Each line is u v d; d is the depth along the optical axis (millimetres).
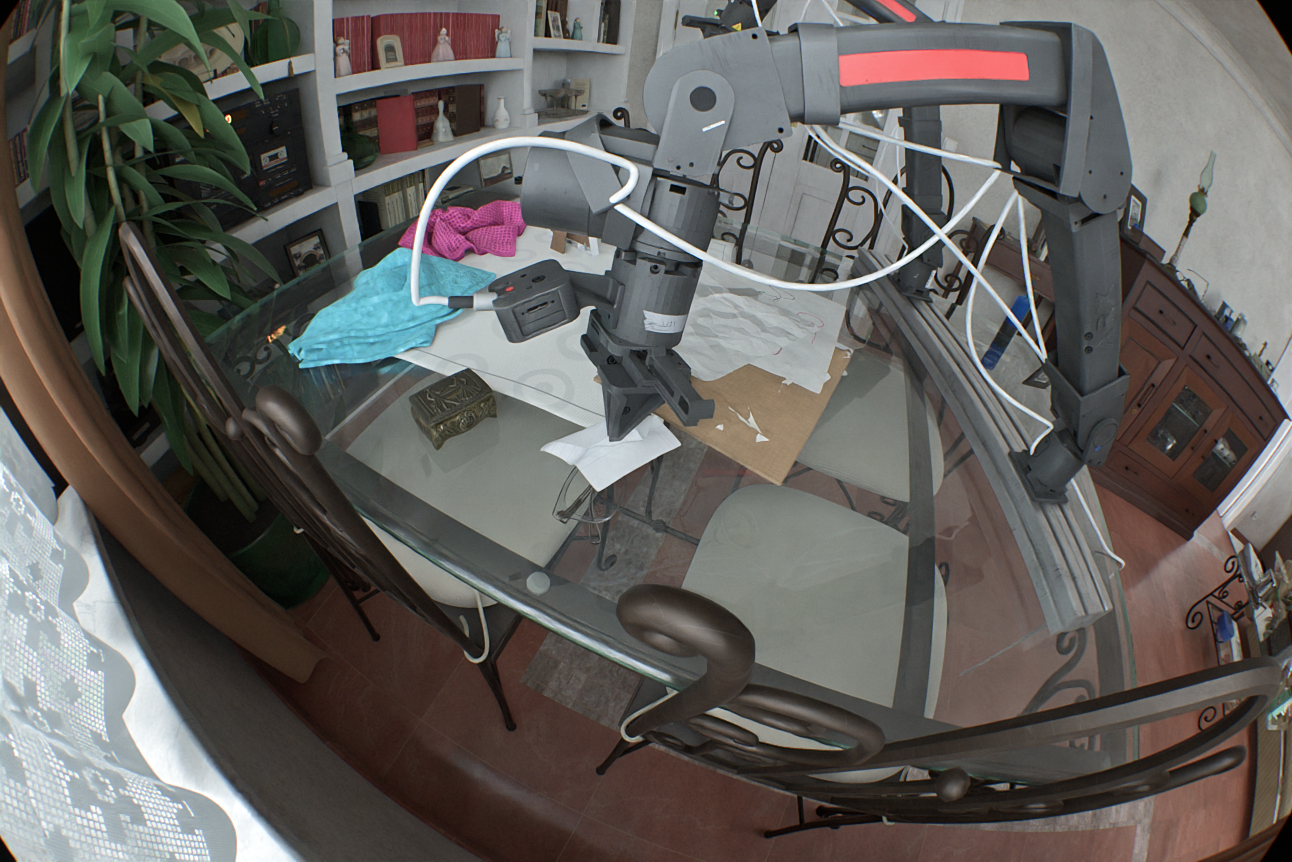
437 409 366
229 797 158
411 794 673
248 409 217
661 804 737
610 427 349
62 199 187
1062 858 472
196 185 562
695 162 204
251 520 754
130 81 196
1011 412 468
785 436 438
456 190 1557
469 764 748
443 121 1226
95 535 254
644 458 369
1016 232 1601
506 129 1443
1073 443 321
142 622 347
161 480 907
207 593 505
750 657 125
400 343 471
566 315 254
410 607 463
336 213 955
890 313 686
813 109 181
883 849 639
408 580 337
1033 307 287
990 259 1529
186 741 171
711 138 194
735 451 416
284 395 162
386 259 501
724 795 756
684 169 207
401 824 506
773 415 457
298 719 662
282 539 777
